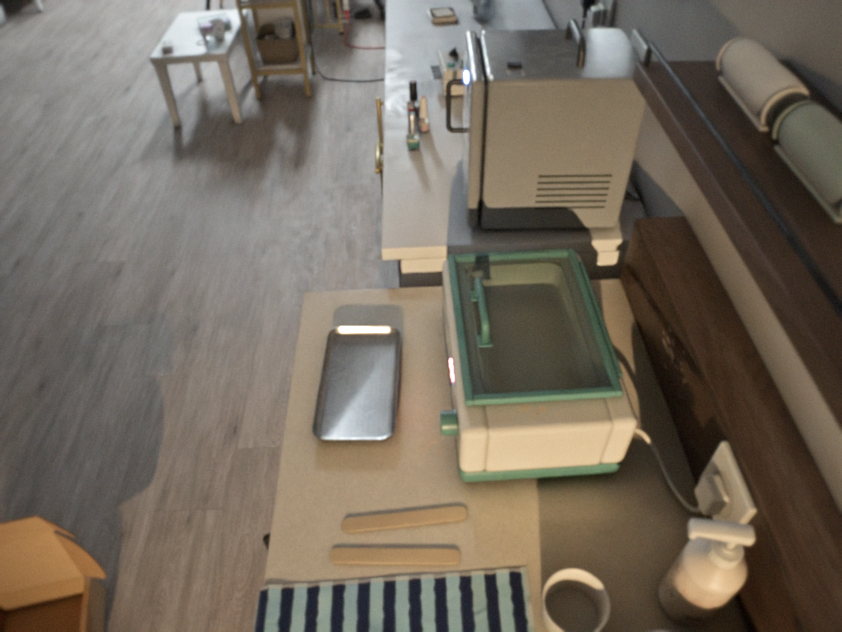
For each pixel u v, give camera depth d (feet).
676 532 2.329
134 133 9.575
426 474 2.534
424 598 2.184
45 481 5.335
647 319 2.931
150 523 5.050
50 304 6.911
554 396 2.277
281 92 10.384
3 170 8.960
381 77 10.675
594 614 2.125
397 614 2.148
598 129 2.940
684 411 2.548
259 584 4.688
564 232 3.398
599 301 3.205
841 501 1.946
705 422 2.357
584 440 2.280
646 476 2.499
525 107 2.860
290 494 2.484
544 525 2.367
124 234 7.773
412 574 2.248
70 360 6.316
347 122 9.597
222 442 5.589
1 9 13.208
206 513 5.106
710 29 2.678
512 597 2.179
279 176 8.588
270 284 7.046
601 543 2.310
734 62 1.882
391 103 4.486
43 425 5.753
